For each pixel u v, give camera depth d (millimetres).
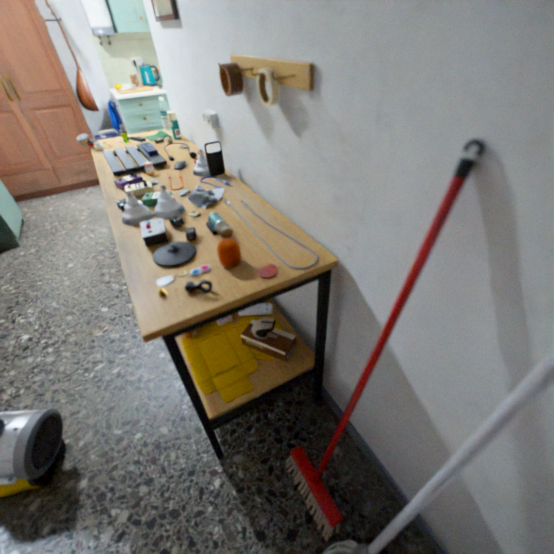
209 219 1108
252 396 1212
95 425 1453
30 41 2841
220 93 1339
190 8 1303
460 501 858
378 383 1024
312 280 950
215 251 1006
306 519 1144
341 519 1049
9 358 1781
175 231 1117
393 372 924
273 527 1130
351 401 853
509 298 534
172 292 860
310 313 1318
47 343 1854
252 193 1338
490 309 572
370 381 1067
